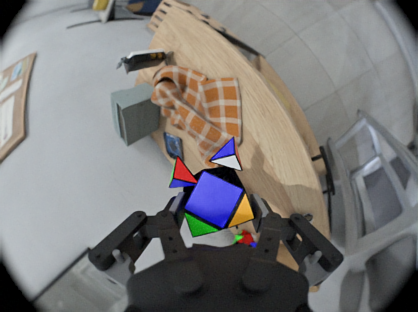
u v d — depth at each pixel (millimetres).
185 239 329
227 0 519
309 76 595
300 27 424
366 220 268
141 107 235
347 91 456
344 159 655
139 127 269
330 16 218
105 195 247
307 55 523
